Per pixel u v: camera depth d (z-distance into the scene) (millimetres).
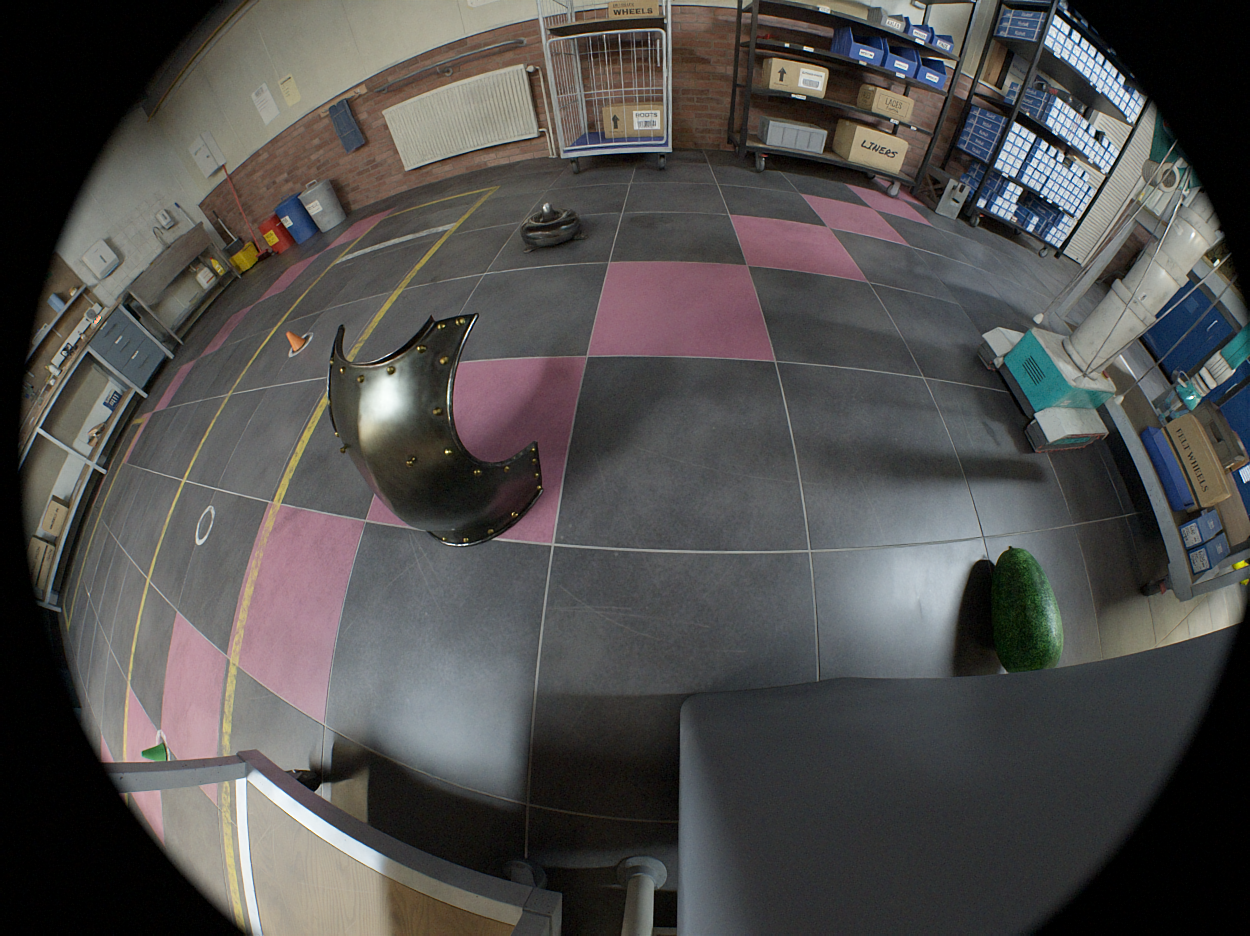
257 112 1069
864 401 764
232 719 365
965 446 686
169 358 1570
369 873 177
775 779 128
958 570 540
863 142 1402
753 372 817
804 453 699
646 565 601
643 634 541
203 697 368
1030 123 836
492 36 1203
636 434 739
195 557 581
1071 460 635
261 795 197
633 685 498
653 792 402
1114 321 371
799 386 791
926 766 95
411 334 984
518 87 1538
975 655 446
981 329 937
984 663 433
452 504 484
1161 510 339
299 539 630
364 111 1462
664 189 1505
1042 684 122
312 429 808
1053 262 1578
